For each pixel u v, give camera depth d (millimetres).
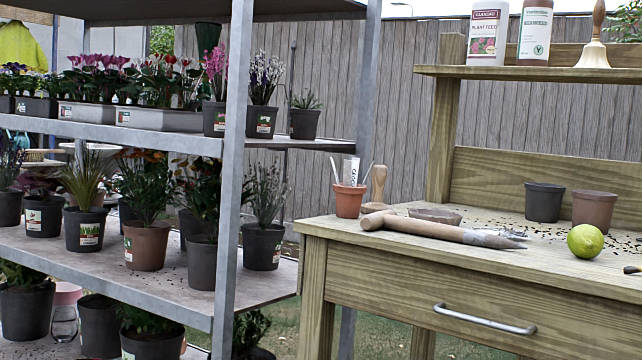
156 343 1752
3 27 4750
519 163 1507
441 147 1571
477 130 4134
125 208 2049
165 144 1388
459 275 1016
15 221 2087
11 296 2075
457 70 1433
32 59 4953
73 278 1613
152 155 6017
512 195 1520
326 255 1164
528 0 1377
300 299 3481
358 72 4607
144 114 1584
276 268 1781
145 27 5752
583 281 879
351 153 1768
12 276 2091
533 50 1374
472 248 1032
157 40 13067
